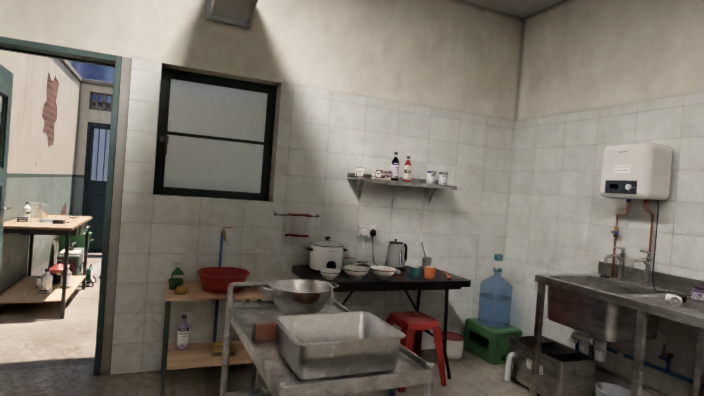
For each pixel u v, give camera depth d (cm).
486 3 392.3
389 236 373.3
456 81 394.1
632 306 241.9
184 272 312.2
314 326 137.3
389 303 375.8
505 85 415.1
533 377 304.1
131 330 300.7
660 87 299.0
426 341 391.5
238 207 324.7
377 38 363.1
